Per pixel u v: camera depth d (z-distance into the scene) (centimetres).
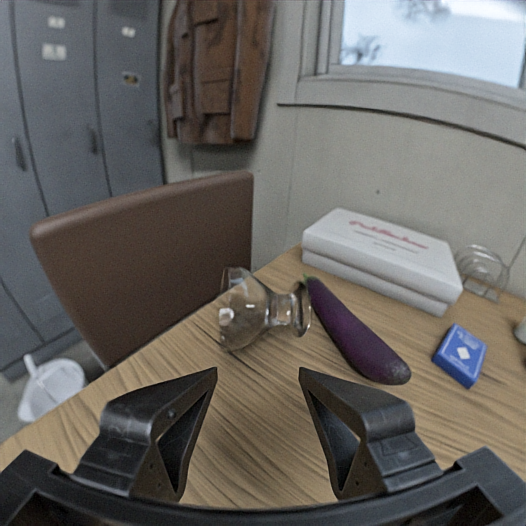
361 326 24.3
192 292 42.4
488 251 35.9
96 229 23.1
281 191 71.0
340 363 24.3
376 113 44.1
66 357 84.5
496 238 37.1
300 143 59.9
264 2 37.5
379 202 53.3
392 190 50.0
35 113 47.9
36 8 29.5
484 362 22.4
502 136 28.2
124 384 19.3
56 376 58.6
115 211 24.6
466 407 17.4
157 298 35.4
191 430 8.1
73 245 21.1
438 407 18.1
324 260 40.9
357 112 46.7
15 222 55.5
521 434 12.7
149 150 95.0
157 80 85.0
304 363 24.3
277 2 41.7
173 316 40.0
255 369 23.3
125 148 84.6
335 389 8.2
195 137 67.5
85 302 24.4
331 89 46.6
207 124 64.5
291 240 76.7
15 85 37.8
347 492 5.4
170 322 39.8
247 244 52.3
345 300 34.7
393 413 5.5
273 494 12.4
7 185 49.0
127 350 32.8
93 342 26.9
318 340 27.4
